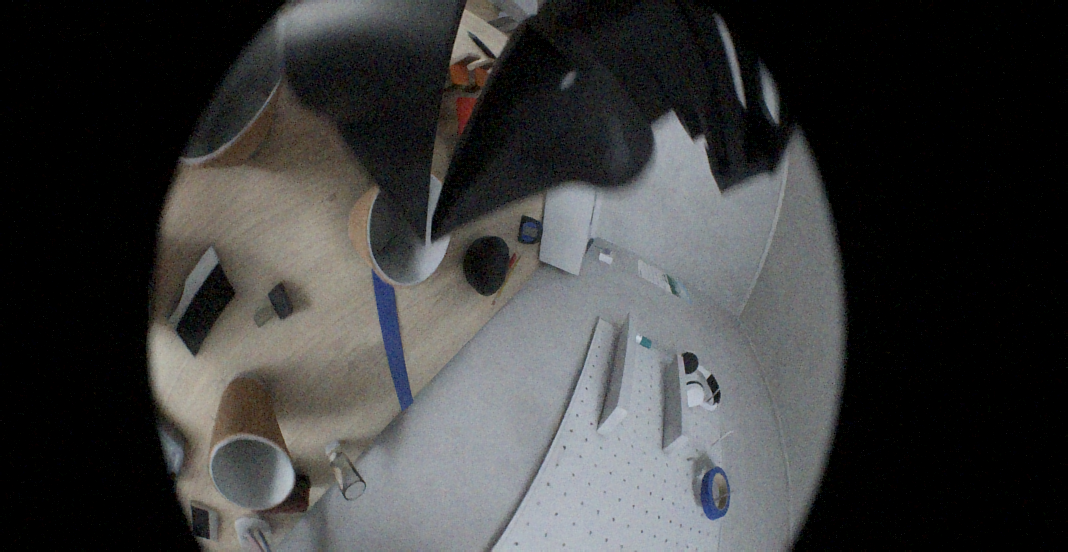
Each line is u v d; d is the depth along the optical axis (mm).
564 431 378
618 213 1196
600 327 605
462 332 501
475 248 378
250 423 69
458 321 469
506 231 505
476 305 513
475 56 141
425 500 295
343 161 144
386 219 225
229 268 66
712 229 749
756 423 277
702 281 954
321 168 125
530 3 124
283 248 122
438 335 423
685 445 311
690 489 235
